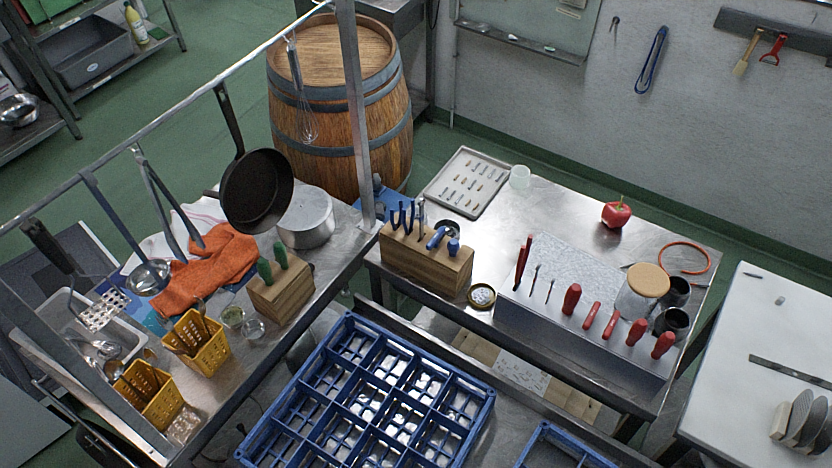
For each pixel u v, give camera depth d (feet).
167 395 4.422
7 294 2.688
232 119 3.854
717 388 4.694
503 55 9.469
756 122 7.872
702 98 8.067
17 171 10.677
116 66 11.890
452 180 6.226
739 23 7.118
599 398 5.315
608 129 9.290
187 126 11.411
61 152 10.987
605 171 9.905
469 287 5.292
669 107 8.436
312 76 7.393
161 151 10.961
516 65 9.458
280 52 7.749
